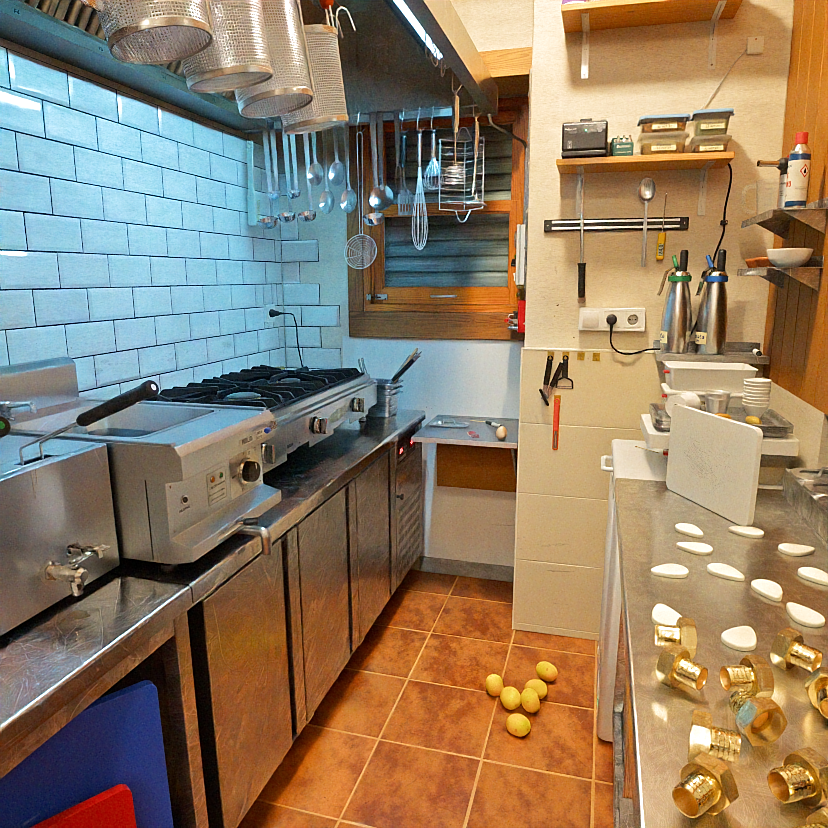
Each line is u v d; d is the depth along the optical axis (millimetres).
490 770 1897
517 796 1797
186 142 2342
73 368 1715
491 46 2390
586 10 2012
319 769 1903
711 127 2004
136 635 1102
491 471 3006
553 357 2403
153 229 2196
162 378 2290
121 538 1313
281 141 2981
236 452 1422
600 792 1807
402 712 2160
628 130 2214
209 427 1396
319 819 1721
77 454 1185
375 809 1755
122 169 2040
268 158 2675
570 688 2281
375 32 2490
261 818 1723
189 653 1276
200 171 2432
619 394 2365
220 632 1390
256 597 1537
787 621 1010
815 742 740
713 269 2148
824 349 1618
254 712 1554
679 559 1243
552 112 2270
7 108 1618
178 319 2359
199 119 2417
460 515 3109
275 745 1672
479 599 2935
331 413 2238
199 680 1370
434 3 1502
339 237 2998
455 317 2904
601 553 2506
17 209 1673
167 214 2262
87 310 1931
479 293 2899
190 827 1335
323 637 1951
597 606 2554
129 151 2058
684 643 898
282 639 1682
